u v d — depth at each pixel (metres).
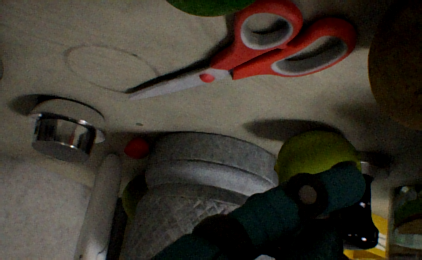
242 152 0.533
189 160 0.527
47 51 0.429
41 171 0.765
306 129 0.490
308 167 0.454
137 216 0.541
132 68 0.433
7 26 0.402
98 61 0.431
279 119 0.479
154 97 0.478
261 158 0.545
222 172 0.521
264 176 0.544
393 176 0.567
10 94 0.524
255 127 0.504
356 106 0.433
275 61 0.366
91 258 0.592
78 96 0.502
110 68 0.439
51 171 0.764
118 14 0.363
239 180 0.526
